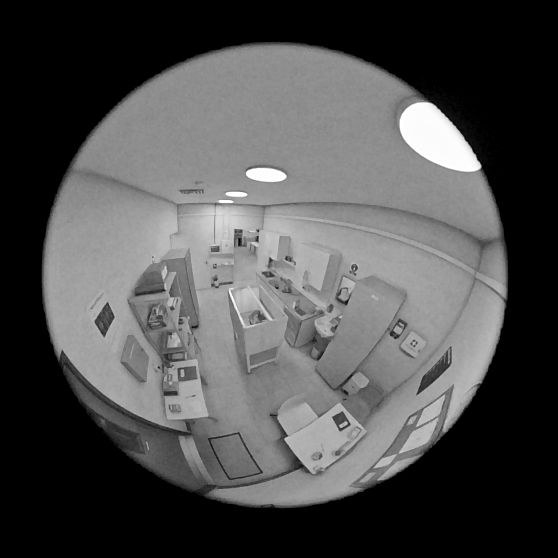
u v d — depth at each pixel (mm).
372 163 486
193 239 3730
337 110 197
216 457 526
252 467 476
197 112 203
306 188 1503
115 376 312
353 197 1392
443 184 219
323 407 1463
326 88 105
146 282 1132
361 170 631
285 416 1107
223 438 869
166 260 2018
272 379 1995
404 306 1220
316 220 2466
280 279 3743
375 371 1504
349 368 1484
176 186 1277
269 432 1081
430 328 843
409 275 1153
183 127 270
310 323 2529
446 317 653
